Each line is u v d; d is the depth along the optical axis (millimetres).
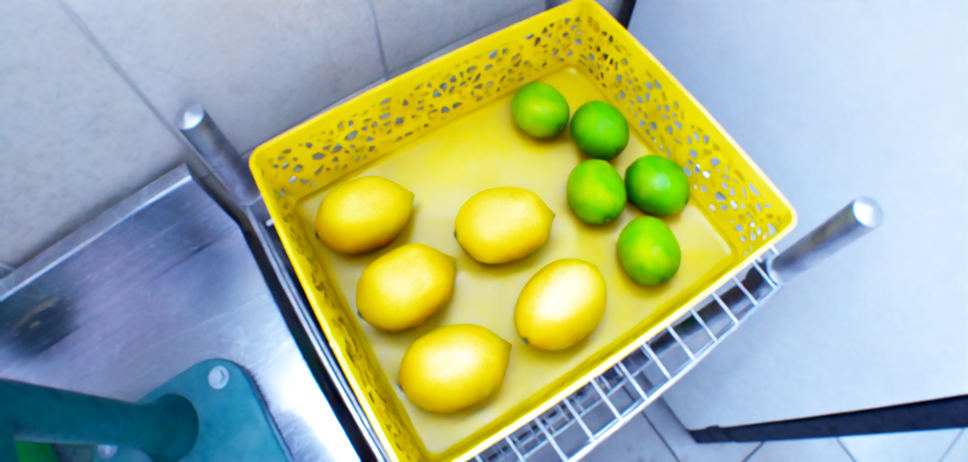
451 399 314
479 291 392
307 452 391
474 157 442
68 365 418
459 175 435
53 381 412
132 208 375
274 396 410
